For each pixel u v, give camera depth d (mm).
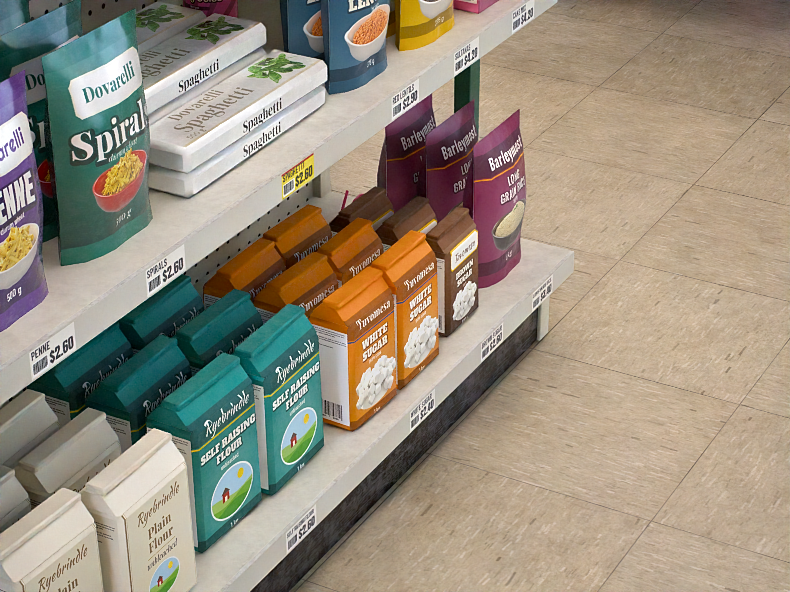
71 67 1733
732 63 3614
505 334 2505
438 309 2429
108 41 1775
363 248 2343
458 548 2294
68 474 1906
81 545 1826
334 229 2458
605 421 2537
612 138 3320
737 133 3337
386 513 2357
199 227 1874
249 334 2164
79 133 1749
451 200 2549
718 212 3071
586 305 2808
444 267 2398
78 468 1917
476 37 2314
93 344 2088
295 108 2067
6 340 1684
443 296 2417
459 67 2292
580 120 3386
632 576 2247
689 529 2327
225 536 2079
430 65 2233
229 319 2152
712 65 3606
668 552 2287
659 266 2913
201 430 1988
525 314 2550
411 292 2296
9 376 1654
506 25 2382
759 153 3265
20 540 1773
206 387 2011
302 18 2148
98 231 1808
